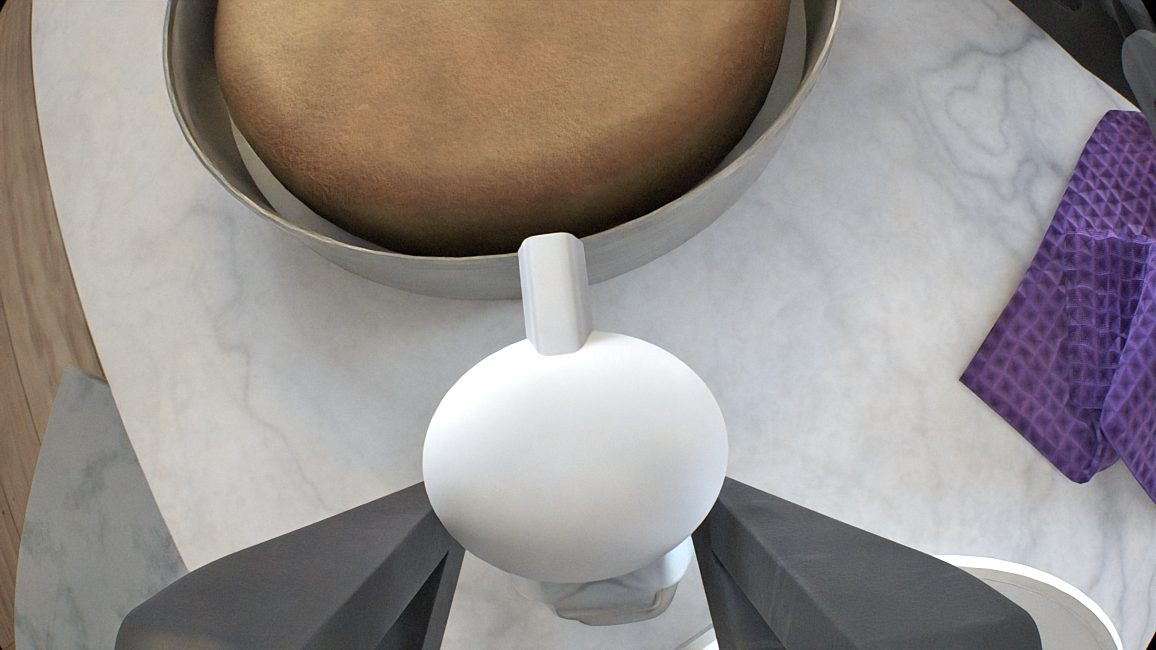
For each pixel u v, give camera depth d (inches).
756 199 11.65
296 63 10.61
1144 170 10.99
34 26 13.81
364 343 11.50
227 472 11.18
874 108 11.90
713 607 4.96
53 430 17.27
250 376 11.50
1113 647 6.62
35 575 16.40
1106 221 11.13
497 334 11.41
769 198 11.65
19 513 47.89
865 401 10.87
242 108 10.63
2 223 53.72
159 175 12.43
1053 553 10.13
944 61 12.05
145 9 13.40
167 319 11.80
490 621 10.49
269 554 3.66
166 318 11.81
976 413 10.71
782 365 11.07
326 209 10.71
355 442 11.17
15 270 52.51
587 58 10.29
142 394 11.54
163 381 11.57
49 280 51.98
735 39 10.34
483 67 10.32
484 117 10.19
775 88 11.88
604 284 11.49
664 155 10.13
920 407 10.80
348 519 4.28
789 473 10.72
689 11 10.41
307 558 3.66
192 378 11.55
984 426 10.66
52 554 16.52
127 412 11.49
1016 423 10.51
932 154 11.67
